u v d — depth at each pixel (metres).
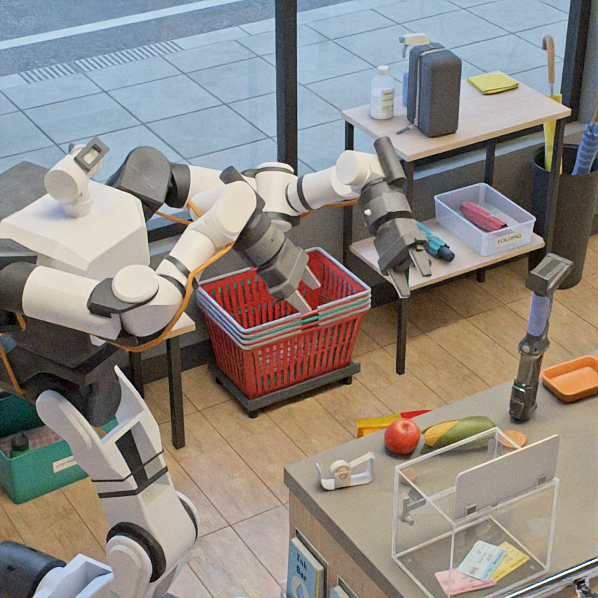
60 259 2.474
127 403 2.862
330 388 4.363
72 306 2.352
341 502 2.527
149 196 2.689
